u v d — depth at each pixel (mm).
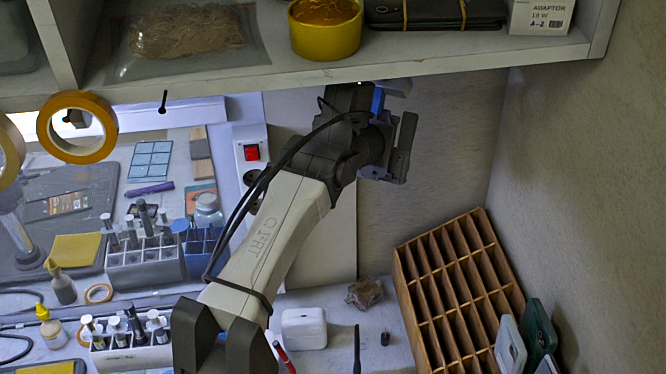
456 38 722
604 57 723
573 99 806
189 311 633
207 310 643
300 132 1017
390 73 697
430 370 1025
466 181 1150
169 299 1236
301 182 714
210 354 669
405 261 1236
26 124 702
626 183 706
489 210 1176
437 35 728
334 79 693
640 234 690
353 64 688
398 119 879
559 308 918
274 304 1240
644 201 676
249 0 805
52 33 620
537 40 713
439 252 1161
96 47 729
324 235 1177
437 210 1189
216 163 1035
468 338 1025
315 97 977
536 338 901
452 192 1164
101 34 751
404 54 700
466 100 1033
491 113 1057
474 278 1105
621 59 690
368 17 719
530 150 958
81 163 683
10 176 671
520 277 1057
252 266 658
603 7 678
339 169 735
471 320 1073
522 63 711
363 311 1222
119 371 1138
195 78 677
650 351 697
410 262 1187
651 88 642
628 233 713
